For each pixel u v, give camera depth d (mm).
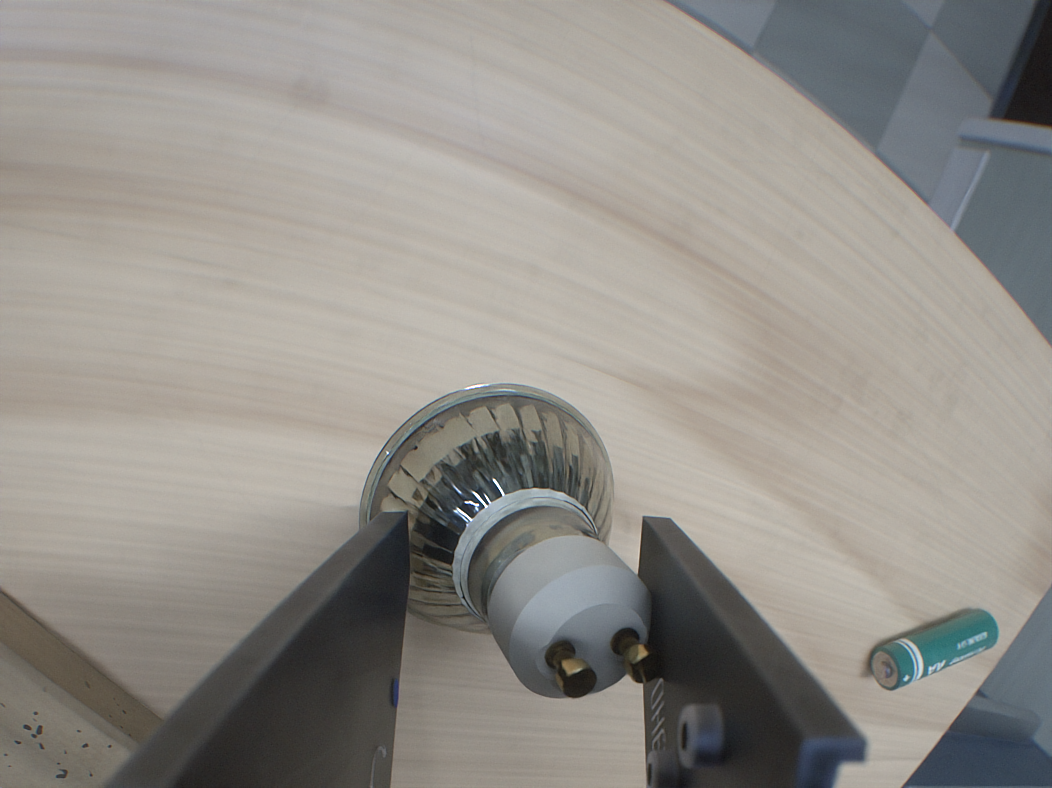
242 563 114
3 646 92
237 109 65
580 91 77
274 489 108
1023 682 856
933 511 166
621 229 95
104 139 60
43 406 83
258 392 96
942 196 870
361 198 81
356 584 74
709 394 123
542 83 75
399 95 71
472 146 80
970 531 178
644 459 128
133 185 67
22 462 87
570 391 114
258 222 78
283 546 115
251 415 98
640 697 175
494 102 75
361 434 107
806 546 159
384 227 85
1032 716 687
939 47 666
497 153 81
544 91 76
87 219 68
